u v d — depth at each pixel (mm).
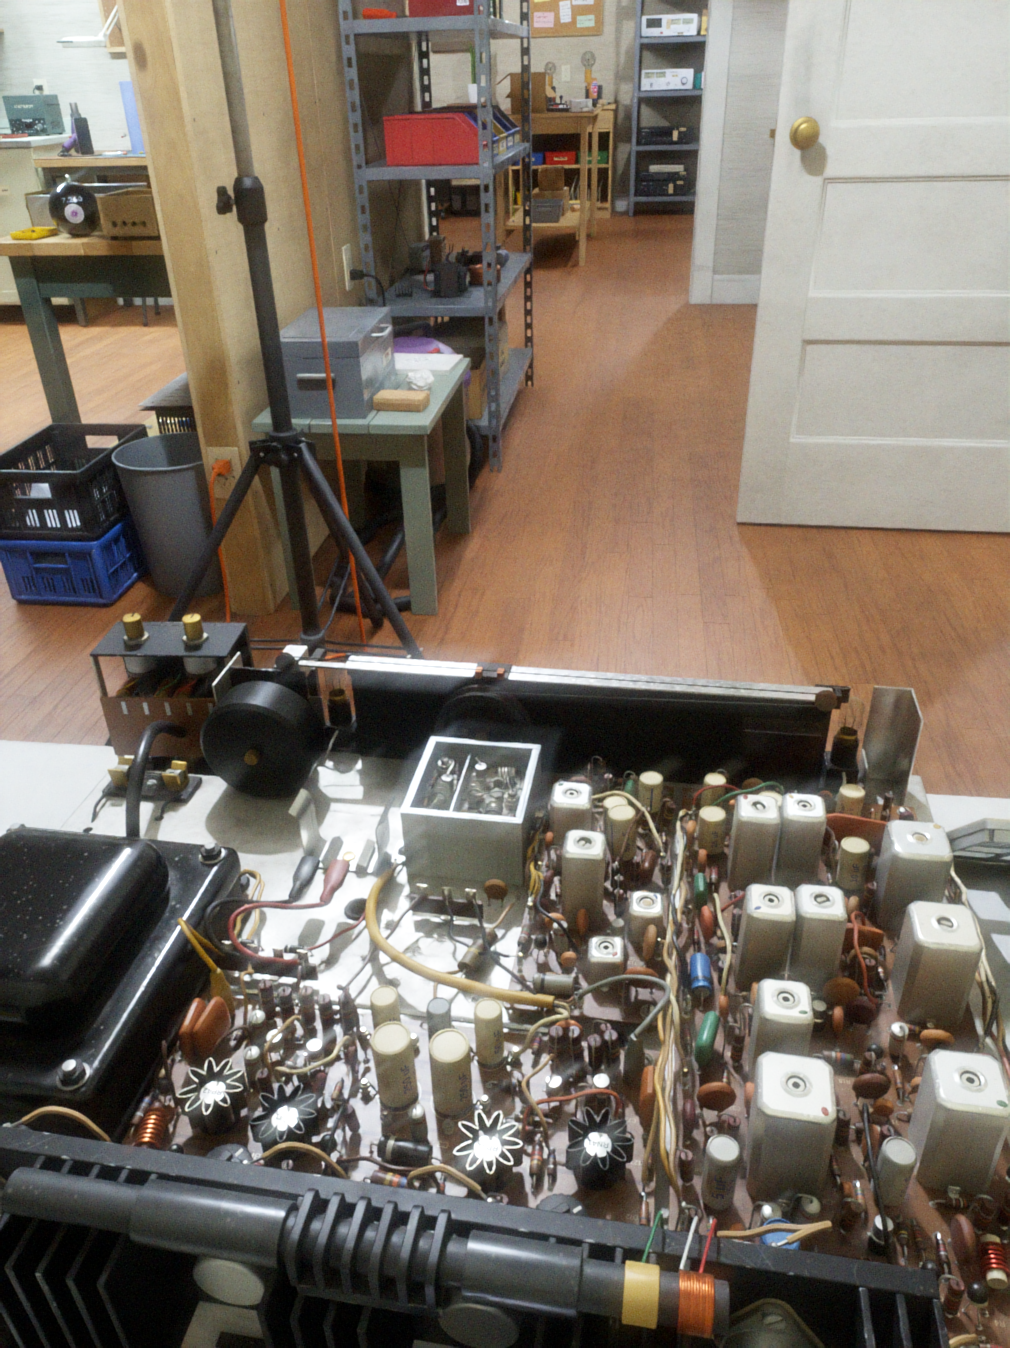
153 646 486
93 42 4557
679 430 3443
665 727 443
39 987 297
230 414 2088
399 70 3260
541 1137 300
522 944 361
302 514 1682
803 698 422
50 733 1936
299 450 1585
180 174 1858
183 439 2462
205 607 2382
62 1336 243
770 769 432
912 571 2444
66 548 2317
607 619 2274
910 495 2593
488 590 2419
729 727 438
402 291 3013
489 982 360
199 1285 246
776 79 4724
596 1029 342
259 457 1604
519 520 2791
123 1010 313
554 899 386
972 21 2078
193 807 452
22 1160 247
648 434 3414
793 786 448
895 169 2226
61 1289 228
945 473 2549
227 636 493
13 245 2376
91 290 2457
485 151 2667
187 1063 326
